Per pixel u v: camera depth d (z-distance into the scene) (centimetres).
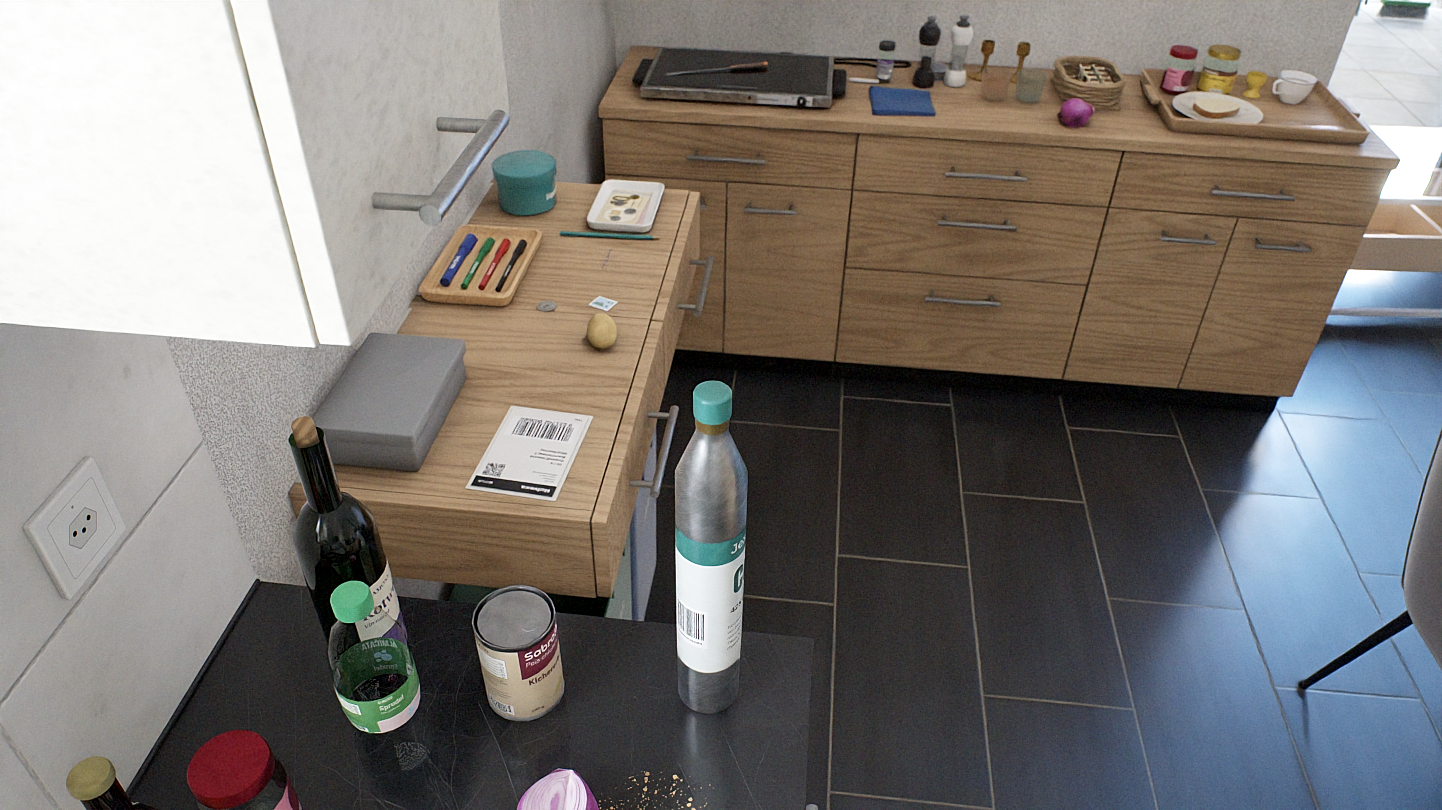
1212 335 264.7
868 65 269.8
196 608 100.7
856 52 275.8
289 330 51.5
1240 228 245.8
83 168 47.0
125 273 50.5
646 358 141.4
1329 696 209.2
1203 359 269.4
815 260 265.0
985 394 289.4
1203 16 259.5
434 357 130.3
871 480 260.3
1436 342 314.0
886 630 222.0
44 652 79.7
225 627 106.3
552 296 153.4
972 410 283.6
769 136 245.8
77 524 81.2
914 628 222.6
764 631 221.4
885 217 255.2
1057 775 194.5
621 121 247.8
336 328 51.3
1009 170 243.9
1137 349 269.9
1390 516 252.0
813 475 261.5
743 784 93.5
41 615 79.1
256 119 44.7
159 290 50.9
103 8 42.1
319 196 47.1
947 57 273.8
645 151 251.8
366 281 53.0
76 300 51.9
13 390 74.4
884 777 193.9
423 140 59.0
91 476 82.5
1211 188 240.6
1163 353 269.7
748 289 272.6
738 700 100.8
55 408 79.0
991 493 257.0
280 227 47.8
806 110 245.2
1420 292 337.7
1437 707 207.0
